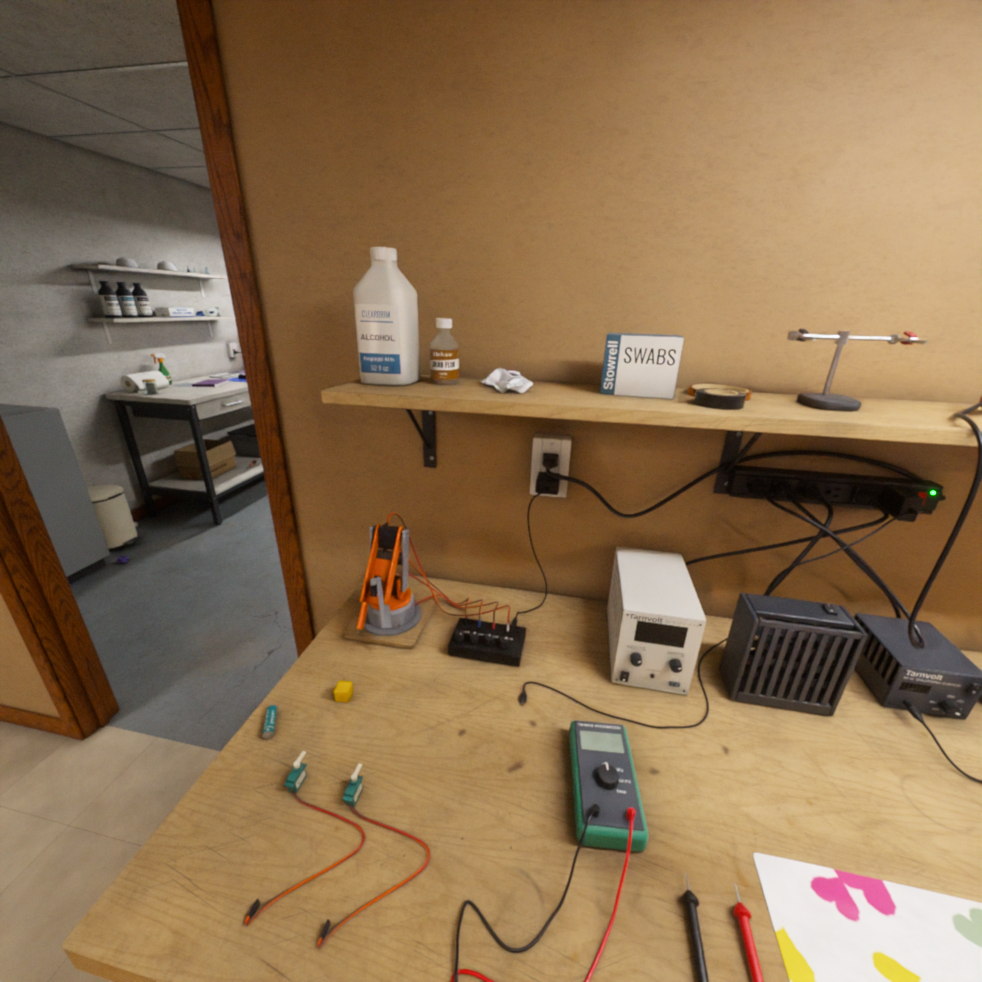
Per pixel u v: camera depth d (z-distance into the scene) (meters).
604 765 0.559
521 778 0.589
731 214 0.668
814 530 0.817
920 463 0.742
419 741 0.636
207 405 2.945
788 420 0.566
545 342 0.789
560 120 0.667
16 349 2.427
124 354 3.001
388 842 0.516
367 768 0.597
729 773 0.602
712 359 0.746
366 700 0.700
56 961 1.065
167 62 1.663
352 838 0.519
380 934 0.440
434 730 0.653
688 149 0.650
